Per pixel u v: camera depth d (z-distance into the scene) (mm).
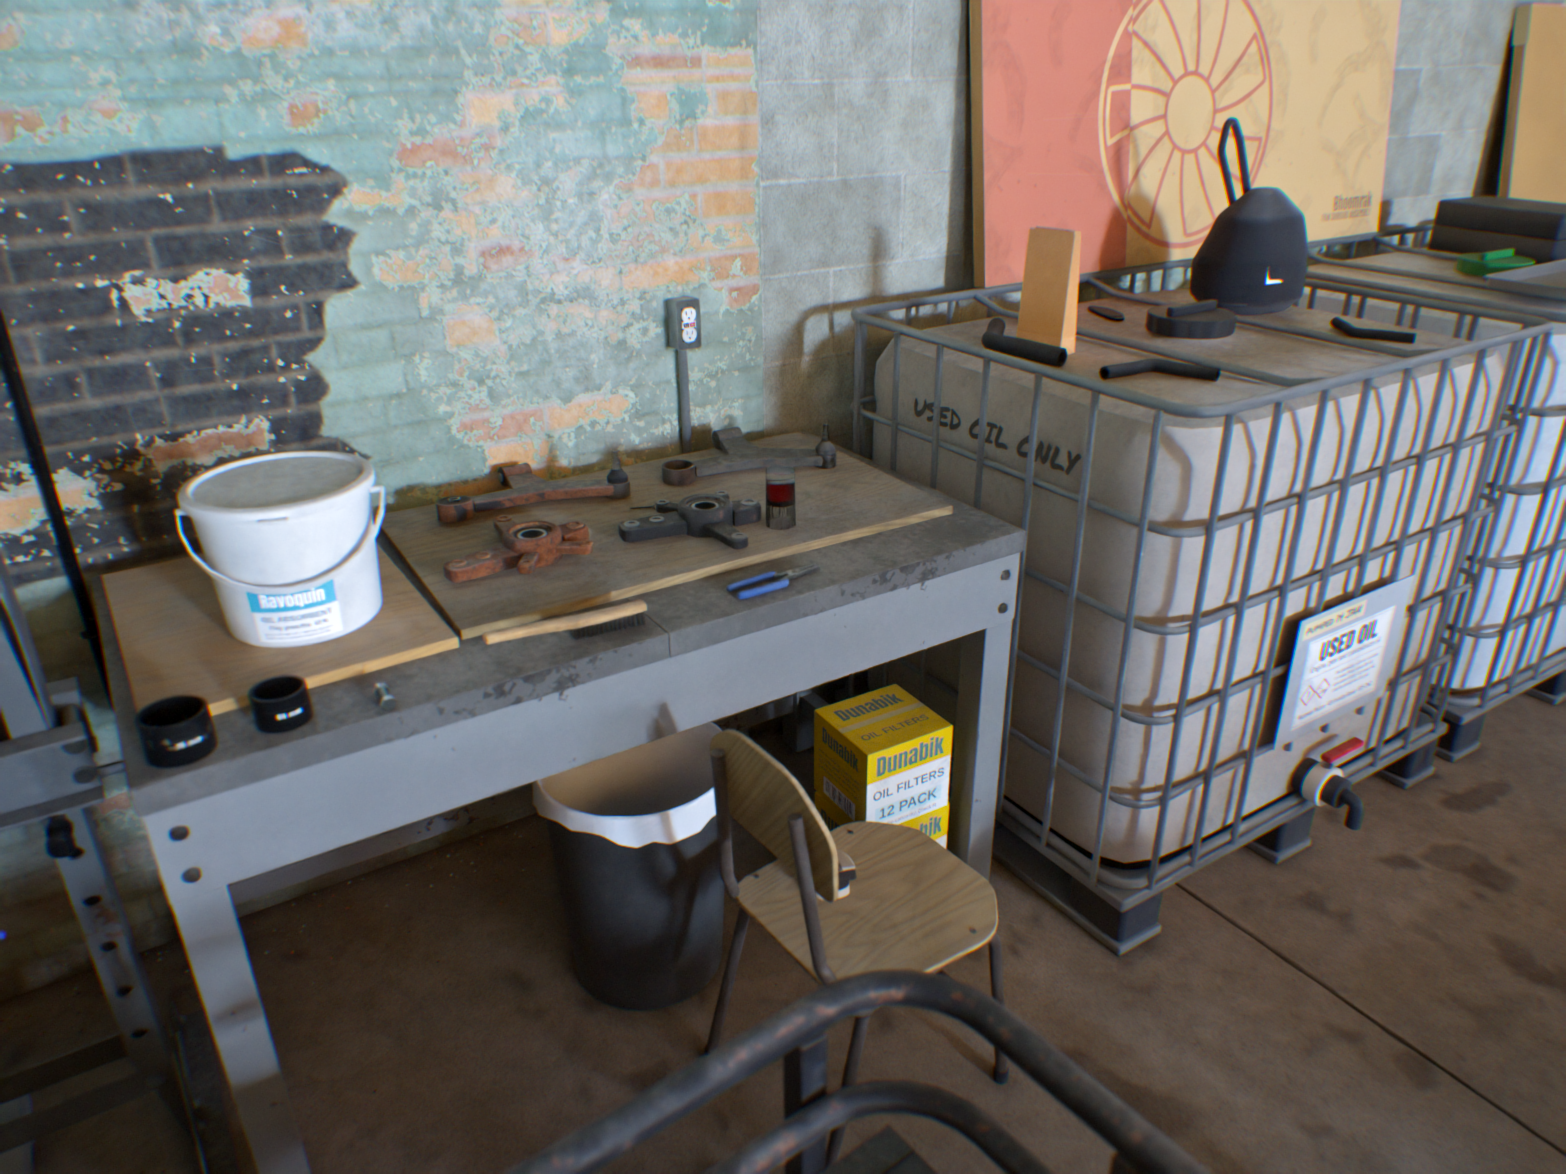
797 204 2533
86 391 1922
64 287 1849
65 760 1558
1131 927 2298
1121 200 2901
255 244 1976
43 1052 2105
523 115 2143
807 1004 1257
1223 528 1957
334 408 2152
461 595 1855
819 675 1980
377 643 1706
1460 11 3572
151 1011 1772
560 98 2168
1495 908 2418
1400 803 2759
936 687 2632
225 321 1996
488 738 1661
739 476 2362
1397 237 3832
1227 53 2969
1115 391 1934
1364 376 2020
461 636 1749
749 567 1988
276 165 1950
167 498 2049
